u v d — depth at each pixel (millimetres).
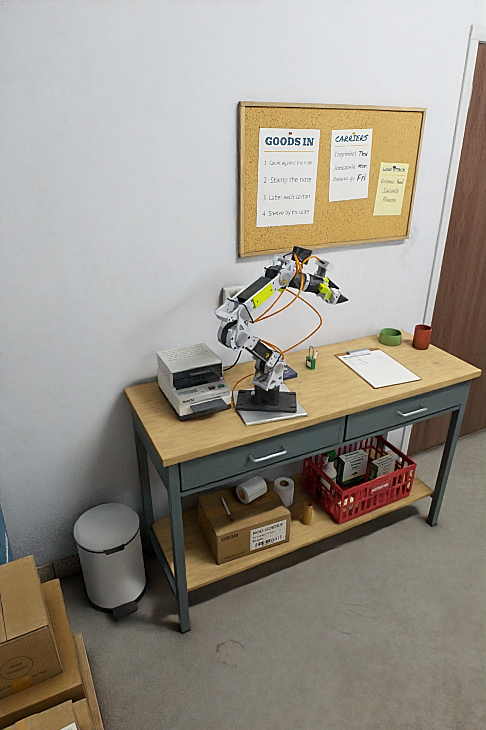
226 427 1632
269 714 1616
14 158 1419
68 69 1387
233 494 2090
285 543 2054
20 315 1606
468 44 1935
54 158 1466
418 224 2204
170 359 1718
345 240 2042
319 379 1935
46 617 1230
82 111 1447
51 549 2033
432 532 2358
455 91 2004
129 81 1470
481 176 2260
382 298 2288
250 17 1544
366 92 1830
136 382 1897
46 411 1780
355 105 1807
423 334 2152
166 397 1763
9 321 1598
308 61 1685
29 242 1530
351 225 2025
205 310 1904
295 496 2313
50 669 1272
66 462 1901
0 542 1535
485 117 2131
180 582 1756
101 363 1801
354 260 2126
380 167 1972
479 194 2300
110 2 1364
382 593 2049
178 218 1711
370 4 1697
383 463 2267
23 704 1222
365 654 1808
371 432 1900
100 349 1778
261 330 2058
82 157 1499
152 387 1868
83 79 1414
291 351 2174
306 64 1687
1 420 1719
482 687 1689
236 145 1696
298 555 2233
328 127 1802
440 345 2614
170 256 1754
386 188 2026
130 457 2023
